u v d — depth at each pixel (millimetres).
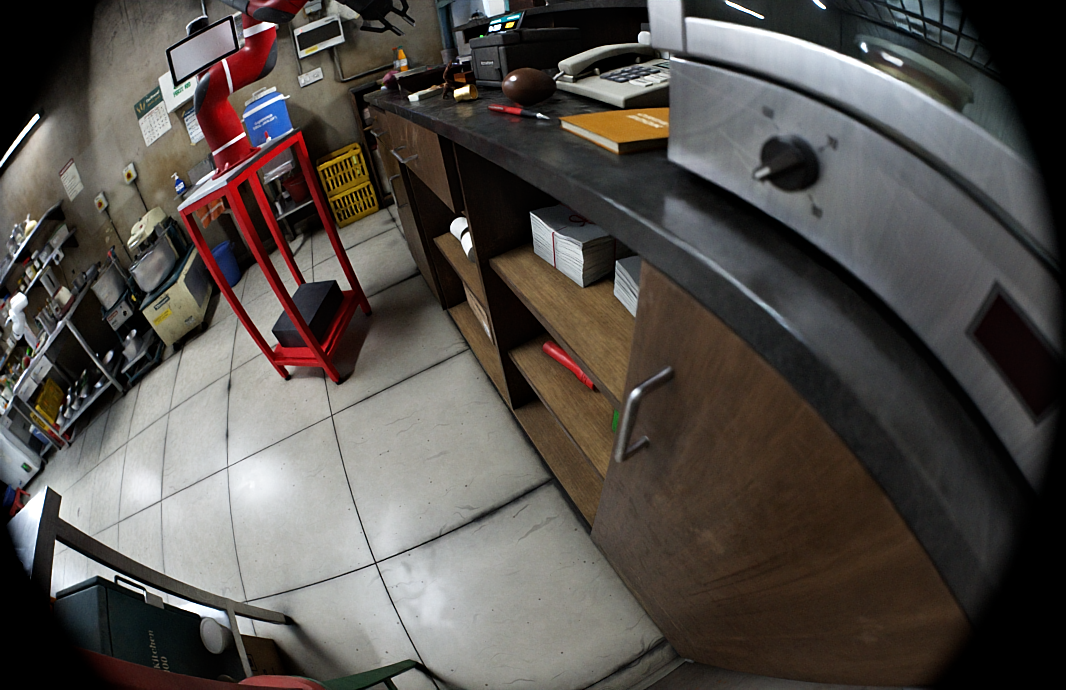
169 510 911
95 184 973
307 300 1352
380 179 2307
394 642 692
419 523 959
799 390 146
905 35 111
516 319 864
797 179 137
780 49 100
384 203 2394
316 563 855
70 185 770
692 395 247
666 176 254
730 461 227
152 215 1326
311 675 567
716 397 221
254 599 726
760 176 152
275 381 1403
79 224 985
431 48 2018
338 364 1432
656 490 364
